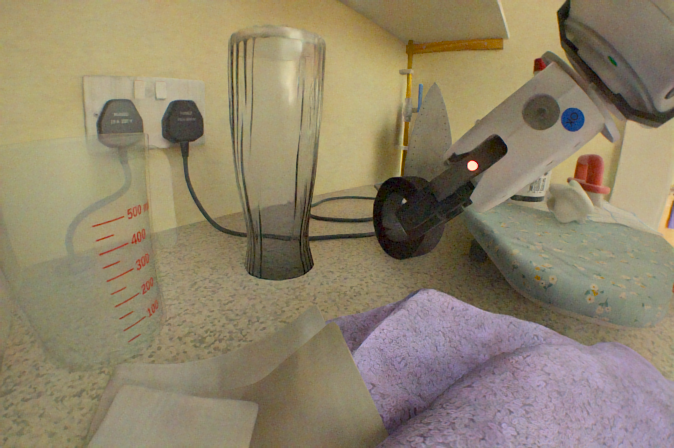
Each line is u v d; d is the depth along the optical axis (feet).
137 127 0.789
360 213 1.453
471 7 1.440
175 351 0.460
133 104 0.758
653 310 0.340
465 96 2.208
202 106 1.024
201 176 1.206
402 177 0.833
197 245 0.961
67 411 0.285
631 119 0.344
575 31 0.356
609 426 0.166
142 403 0.286
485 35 1.846
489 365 0.241
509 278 0.568
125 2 0.720
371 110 2.160
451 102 2.304
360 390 0.259
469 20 1.636
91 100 0.692
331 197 1.714
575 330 0.522
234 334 0.529
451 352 0.392
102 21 0.687
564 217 0.787
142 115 0.846
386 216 0.965
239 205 1.417
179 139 0.922
